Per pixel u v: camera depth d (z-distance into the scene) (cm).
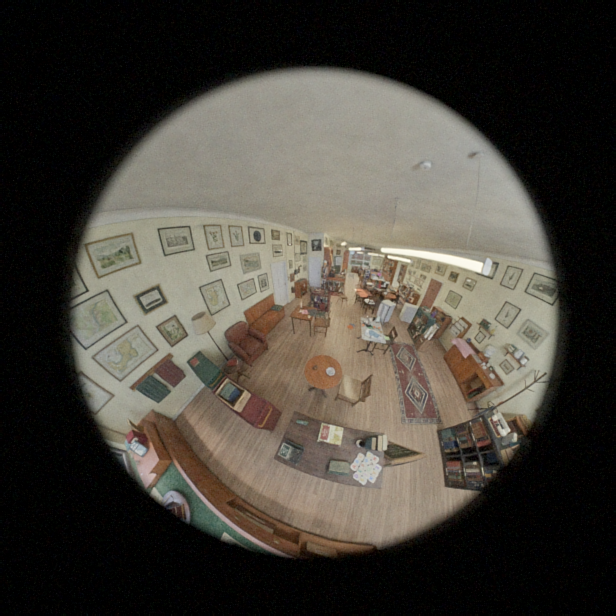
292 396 191.3
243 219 205.0
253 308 317.9
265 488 54.7
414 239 333.4
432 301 373.1
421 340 266.2
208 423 114.3
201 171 40.7
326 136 34.1
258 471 73.9
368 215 214.5
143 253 56.2
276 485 61.1
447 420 99.2
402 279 680.1
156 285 84.4
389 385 200.2
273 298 409.7
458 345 183.1
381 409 159.5
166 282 99.5
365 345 311.4
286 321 412.2
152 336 84.1
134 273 51.1
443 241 216.4
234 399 105.6
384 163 51.7
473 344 153.0
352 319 429.2
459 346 178.8
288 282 502.8
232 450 90.7
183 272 123.6
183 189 49.5
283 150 47.1
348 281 916.0
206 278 169.4
